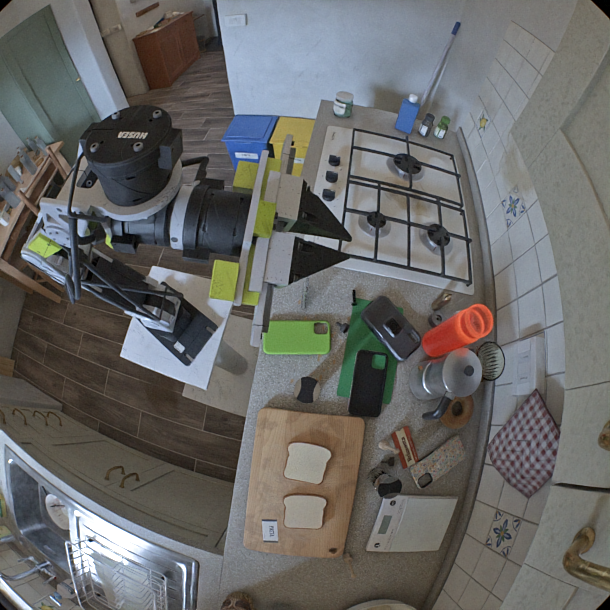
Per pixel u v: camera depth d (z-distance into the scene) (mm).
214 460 1390
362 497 577
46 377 1464
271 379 664
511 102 535
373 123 949
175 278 747
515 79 476
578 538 61
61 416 1229
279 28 1010
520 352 498
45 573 353
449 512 533
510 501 396
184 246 230
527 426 386
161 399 1480
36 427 846
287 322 693
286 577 498
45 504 612
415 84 1221
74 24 650
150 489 863
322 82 1364
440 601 396
